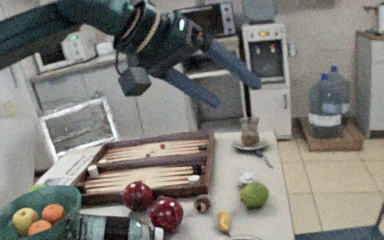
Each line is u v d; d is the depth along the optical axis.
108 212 0.897
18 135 2.225
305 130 2.596
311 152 2.470
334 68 2.364
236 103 2.958
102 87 2.625
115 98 2.659
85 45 2.643
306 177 2.200
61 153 2.007
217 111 3.054
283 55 2.295
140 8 0.353
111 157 1.178
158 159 1.025
